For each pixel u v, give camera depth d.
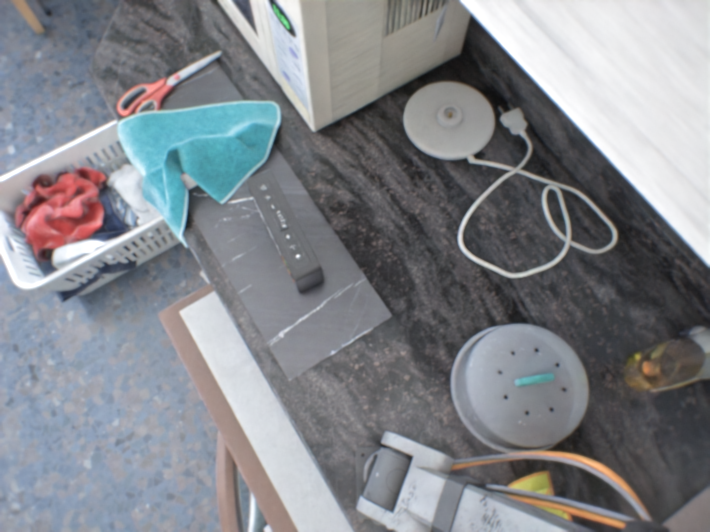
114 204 1.698
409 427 0.719
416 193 0.843
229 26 0.966
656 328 0.762
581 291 0.783
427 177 0.852
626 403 0.727
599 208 0.830
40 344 1.680
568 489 0.690
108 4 2.168
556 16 0.283
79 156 1.675
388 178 0.853
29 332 1.694
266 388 0.789
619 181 0.770
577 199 0.835
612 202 0.803
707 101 0.233
